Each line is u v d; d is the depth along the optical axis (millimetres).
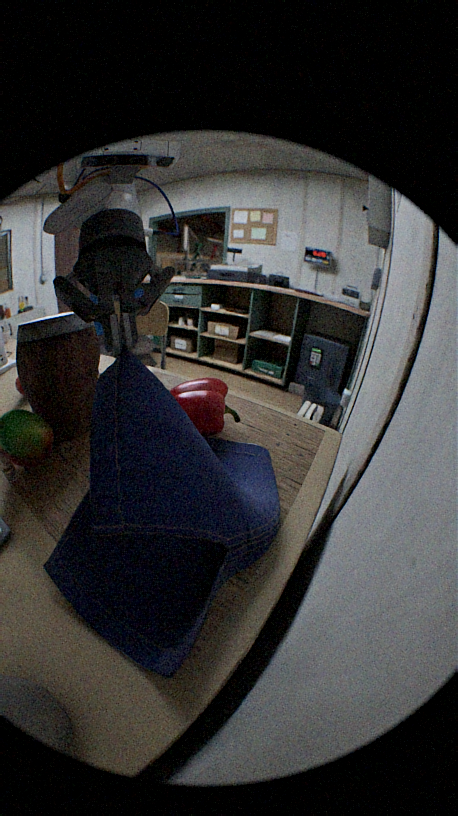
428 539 66
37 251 1646
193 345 2579
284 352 2375
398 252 284
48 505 248
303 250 1630
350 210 1104
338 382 1883
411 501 97
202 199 1677
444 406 85
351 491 266
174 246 16835
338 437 379
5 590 163
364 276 1473
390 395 202
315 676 84
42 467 292
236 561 181
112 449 165
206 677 137
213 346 2607
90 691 115
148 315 1038
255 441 355
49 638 142
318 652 104
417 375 142
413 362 157
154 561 172
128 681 129
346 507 262
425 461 95
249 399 452
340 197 1051
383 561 99
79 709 100
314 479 303
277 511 236
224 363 2395
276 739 58
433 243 79
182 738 184
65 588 166
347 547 179
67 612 164
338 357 1766
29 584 175
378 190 303
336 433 388
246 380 2313
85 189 110
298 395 2148
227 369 2456
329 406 1467
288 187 1219
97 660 138
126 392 182
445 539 54
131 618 166
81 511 167
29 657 123
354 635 81
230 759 64
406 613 55
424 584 54
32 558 197
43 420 276
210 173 1373
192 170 1301
